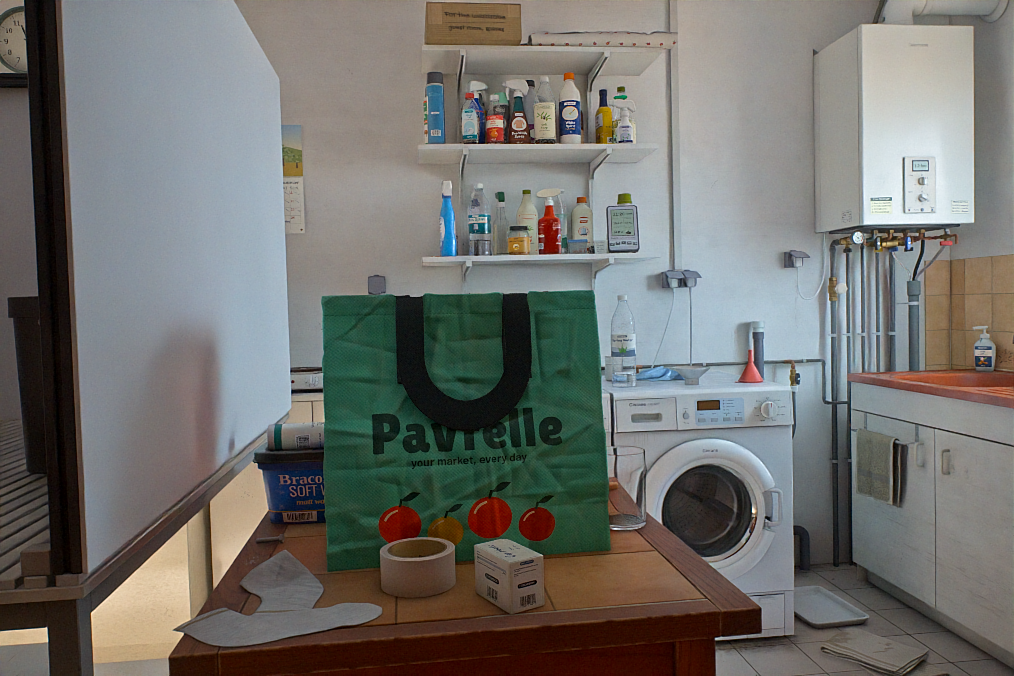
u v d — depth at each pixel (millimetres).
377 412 1143
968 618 2387
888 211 2830
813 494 3217
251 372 1573
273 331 1833
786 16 3134
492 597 978
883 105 2814
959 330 3199
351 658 881
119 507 859
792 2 3135
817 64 3113
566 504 1168
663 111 3088
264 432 1736
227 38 1452
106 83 859
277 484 1361
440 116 2711
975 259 3094
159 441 999
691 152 3107
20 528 954
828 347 3203
